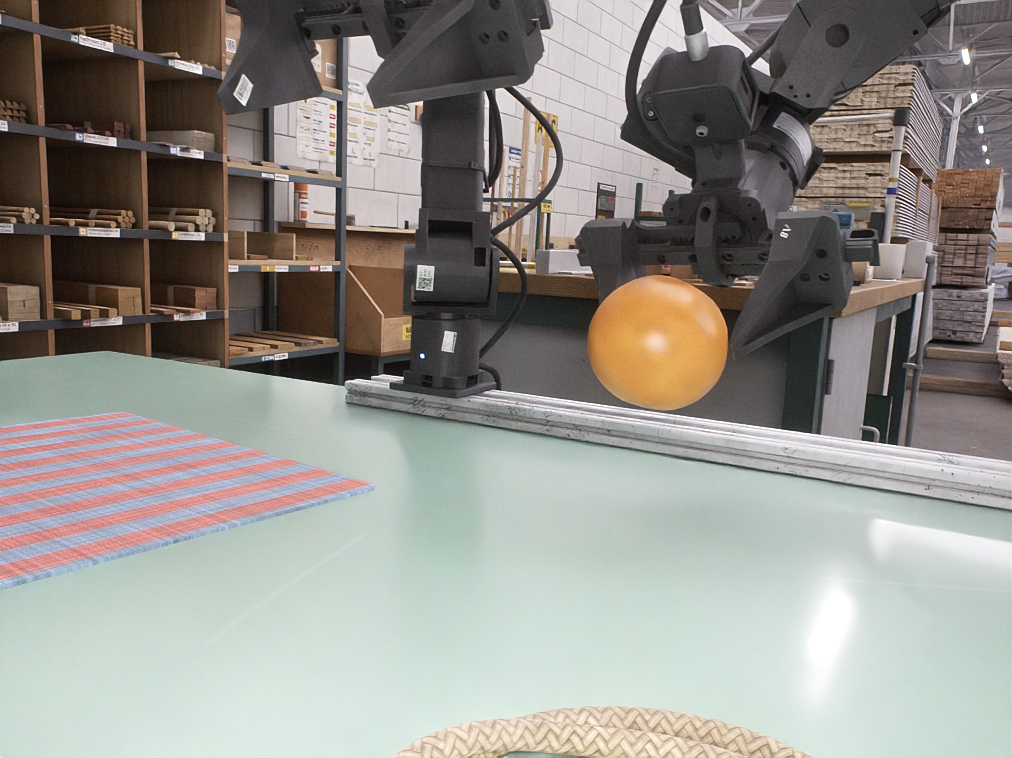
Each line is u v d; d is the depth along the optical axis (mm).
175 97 2997
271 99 438
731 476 604
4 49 2402
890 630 367
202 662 312
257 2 439
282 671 308
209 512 470
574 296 1627
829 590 407
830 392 1498
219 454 591
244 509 477
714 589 401
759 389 1558
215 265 3001
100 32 2551
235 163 3286
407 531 459
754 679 319
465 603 372
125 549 411
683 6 440
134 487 509
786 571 428
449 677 309
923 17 507
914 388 2772
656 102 469
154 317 2758
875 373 3059
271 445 631
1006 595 413
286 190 4182
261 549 424
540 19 405
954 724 296
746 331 433
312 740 267
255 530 451
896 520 521
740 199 478
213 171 2952
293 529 455
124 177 2702
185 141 2872
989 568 448
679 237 508
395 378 834
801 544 469
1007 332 7824
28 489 497
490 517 489
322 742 267
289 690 296
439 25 378
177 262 3090
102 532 433
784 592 402
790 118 541
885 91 6317
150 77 2971
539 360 1769
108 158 2727
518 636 343
